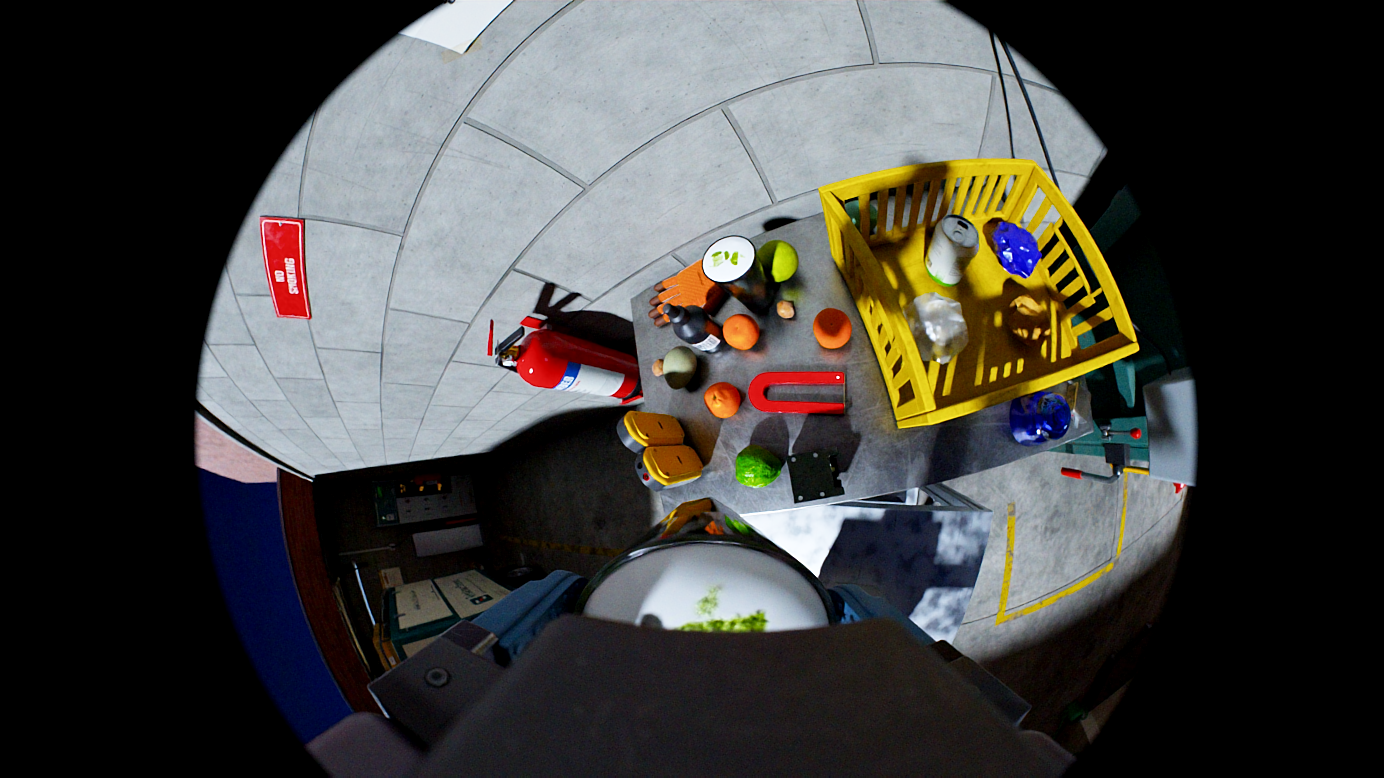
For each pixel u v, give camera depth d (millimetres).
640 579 63
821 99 160
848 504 493
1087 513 400
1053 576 491
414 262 263
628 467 1733
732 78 143
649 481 390
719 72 134
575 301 575
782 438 434
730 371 476
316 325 185
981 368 263
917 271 301
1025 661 454
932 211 229
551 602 59
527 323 592
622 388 809
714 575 62
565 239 382
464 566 3064
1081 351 131
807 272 403
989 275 233
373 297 261
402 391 642
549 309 573
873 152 235
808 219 392
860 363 371
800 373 405
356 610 1302
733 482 475
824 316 348
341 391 427
